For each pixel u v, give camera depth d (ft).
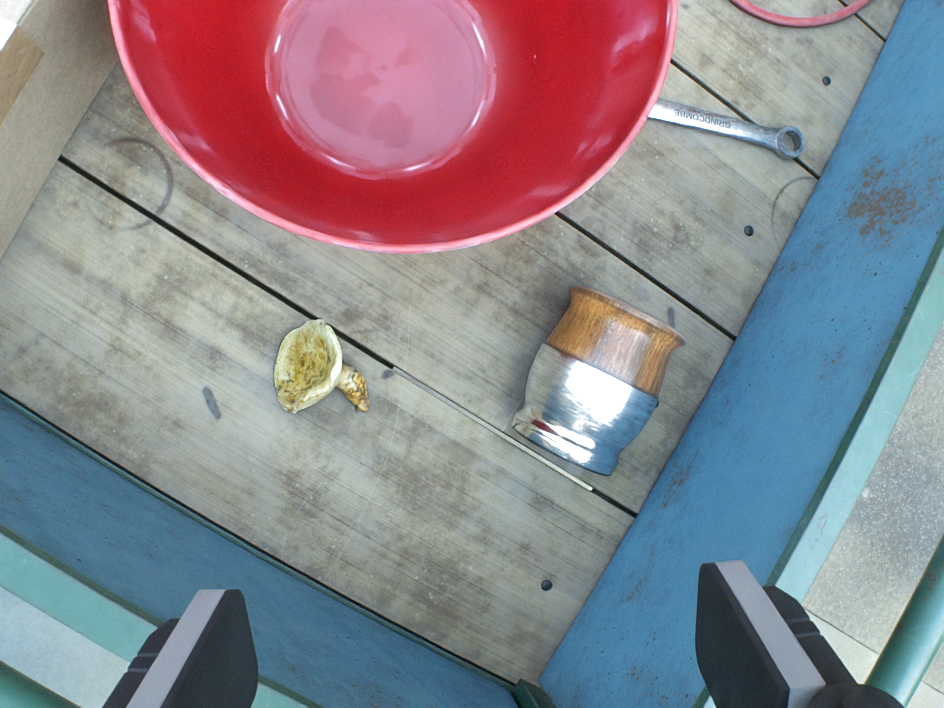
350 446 1.594
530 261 1.662
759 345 1.630
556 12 1.476
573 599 1.702
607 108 1.311
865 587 4.149
